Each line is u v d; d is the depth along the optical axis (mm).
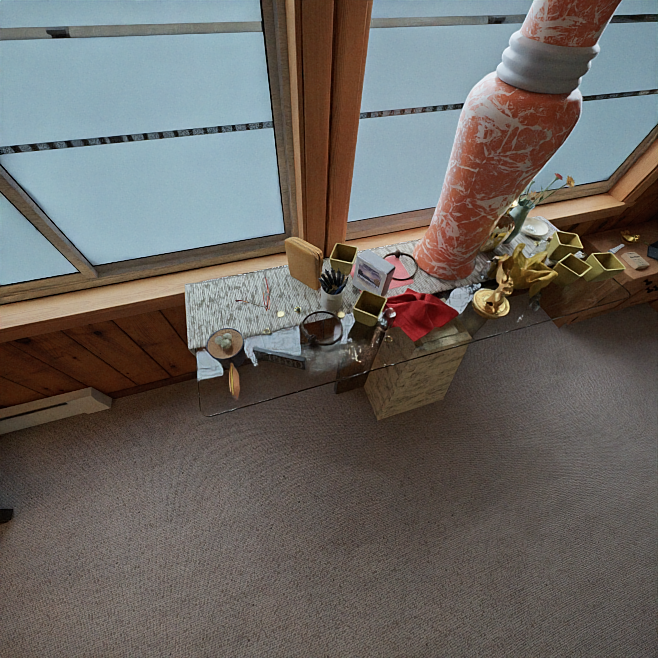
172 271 1116
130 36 630
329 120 761
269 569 1192
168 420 1508
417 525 1294
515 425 1558
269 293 1007
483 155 726
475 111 694
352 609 1134
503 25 823
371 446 1472
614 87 1056
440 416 1570
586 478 1425
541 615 1144
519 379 1709
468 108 716
